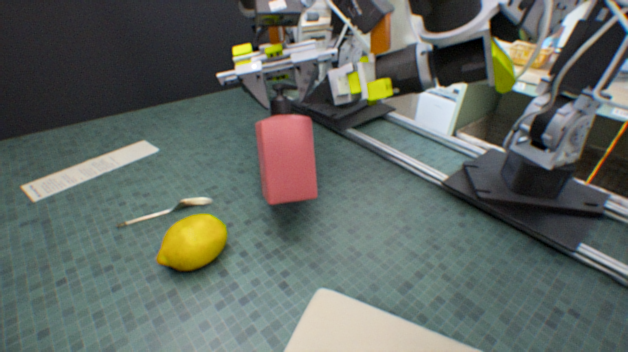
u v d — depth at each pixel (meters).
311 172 0.489
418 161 0.740
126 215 0.557
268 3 0.453
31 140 0.757
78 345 0.373
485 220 0.579
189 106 0.953
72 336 0.382
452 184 0.623
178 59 0.928
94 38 0.778
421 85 0.379
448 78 0.365
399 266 0.486
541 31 0.328
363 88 0.365
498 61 0.346
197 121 0.872
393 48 2.732
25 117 0.760
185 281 0.450
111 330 0.389
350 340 0.367
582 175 1.922
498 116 2.187
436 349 0.363
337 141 0.806
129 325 0.395
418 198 0.626
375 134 0.845
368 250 0.510
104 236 0.515
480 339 0.396
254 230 0.538
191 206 0.582
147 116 0.886
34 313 0.404
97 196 0.596
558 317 0.425
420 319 0.416
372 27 0.366
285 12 0.458
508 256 0.510
